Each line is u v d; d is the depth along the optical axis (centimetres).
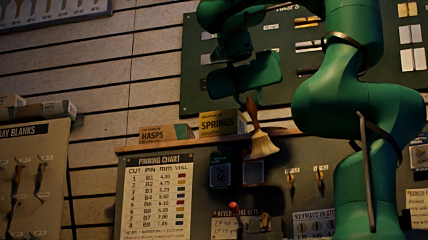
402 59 236.5
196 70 254.1
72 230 231.2
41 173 224.1
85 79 266.6
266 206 210.6
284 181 212.1
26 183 228.2
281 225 171.4
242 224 174.2
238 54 200.3
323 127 137.3
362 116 135.7
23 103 262.8
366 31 142.5
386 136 134.6
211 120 228.4
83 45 272.8
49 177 226.9
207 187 217.3
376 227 122.2
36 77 272.7
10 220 224.7
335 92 136.5
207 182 217.9
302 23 250.0
